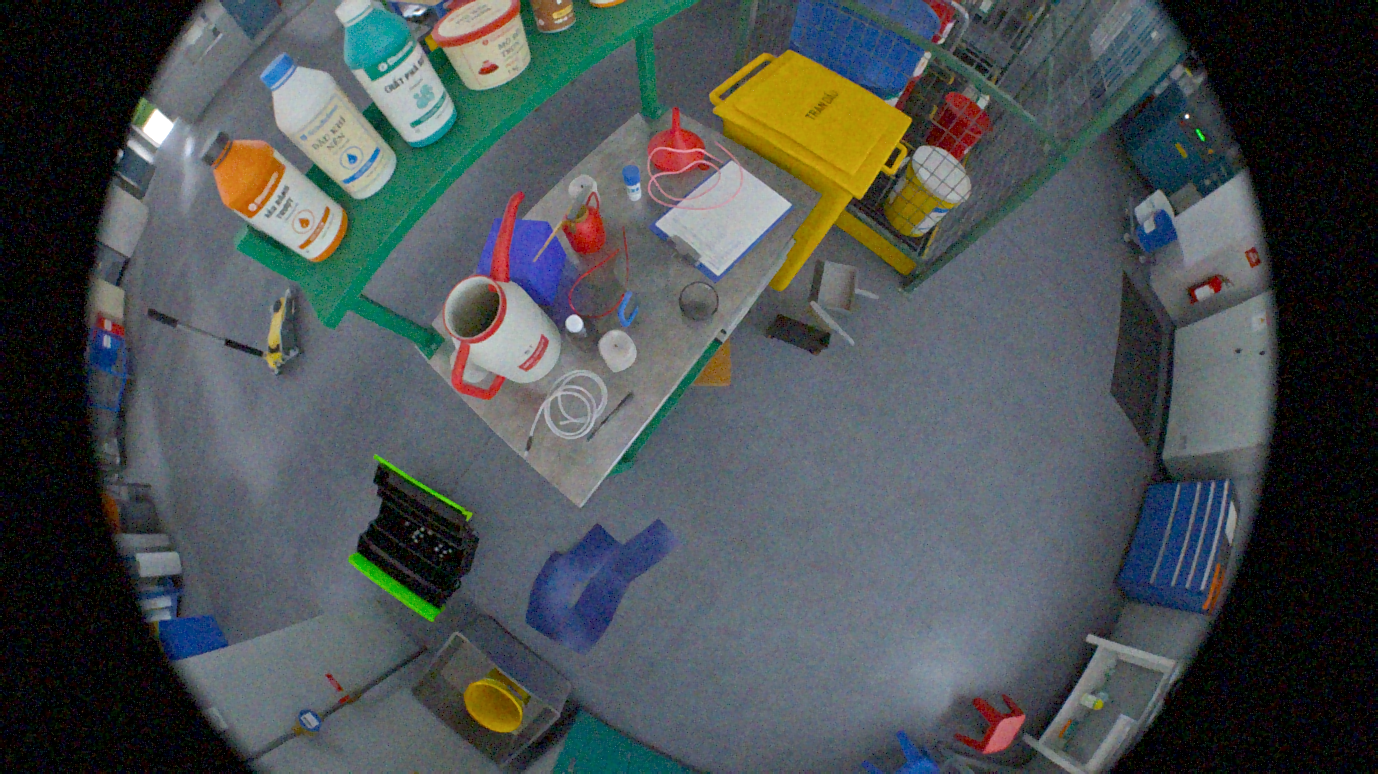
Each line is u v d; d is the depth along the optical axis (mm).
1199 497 945
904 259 1736
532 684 1191
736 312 1016
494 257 645
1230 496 677
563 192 985
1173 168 1727
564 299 911
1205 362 1266
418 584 1345
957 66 787
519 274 757
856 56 1103
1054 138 724
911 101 1977
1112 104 483
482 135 436
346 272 391
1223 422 943
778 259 1053
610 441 835
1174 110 1343
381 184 415
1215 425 1017
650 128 1038
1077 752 785
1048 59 1085
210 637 1054
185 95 2397
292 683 657
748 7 1055
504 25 375
